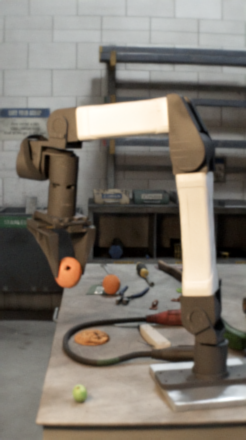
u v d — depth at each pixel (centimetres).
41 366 381.7
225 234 499.7
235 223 499.1
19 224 449.8
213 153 108.5
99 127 110.4
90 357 125.5
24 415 309.5
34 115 493.0
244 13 491.2
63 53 489.1
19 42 486.9
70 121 111.5
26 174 117.1
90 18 486.9
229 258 450.8
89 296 176.3
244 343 127.0
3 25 484.6
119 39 489.7
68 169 113.9
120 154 499.7
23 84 490.4
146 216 495.5
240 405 101.4
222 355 106.7
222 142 467.1
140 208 436.0
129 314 158.2
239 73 496.4
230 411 99.3
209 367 106.5
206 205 104.9
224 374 107.0
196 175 104.0
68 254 459.0
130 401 103.6
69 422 95.2
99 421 95.6
